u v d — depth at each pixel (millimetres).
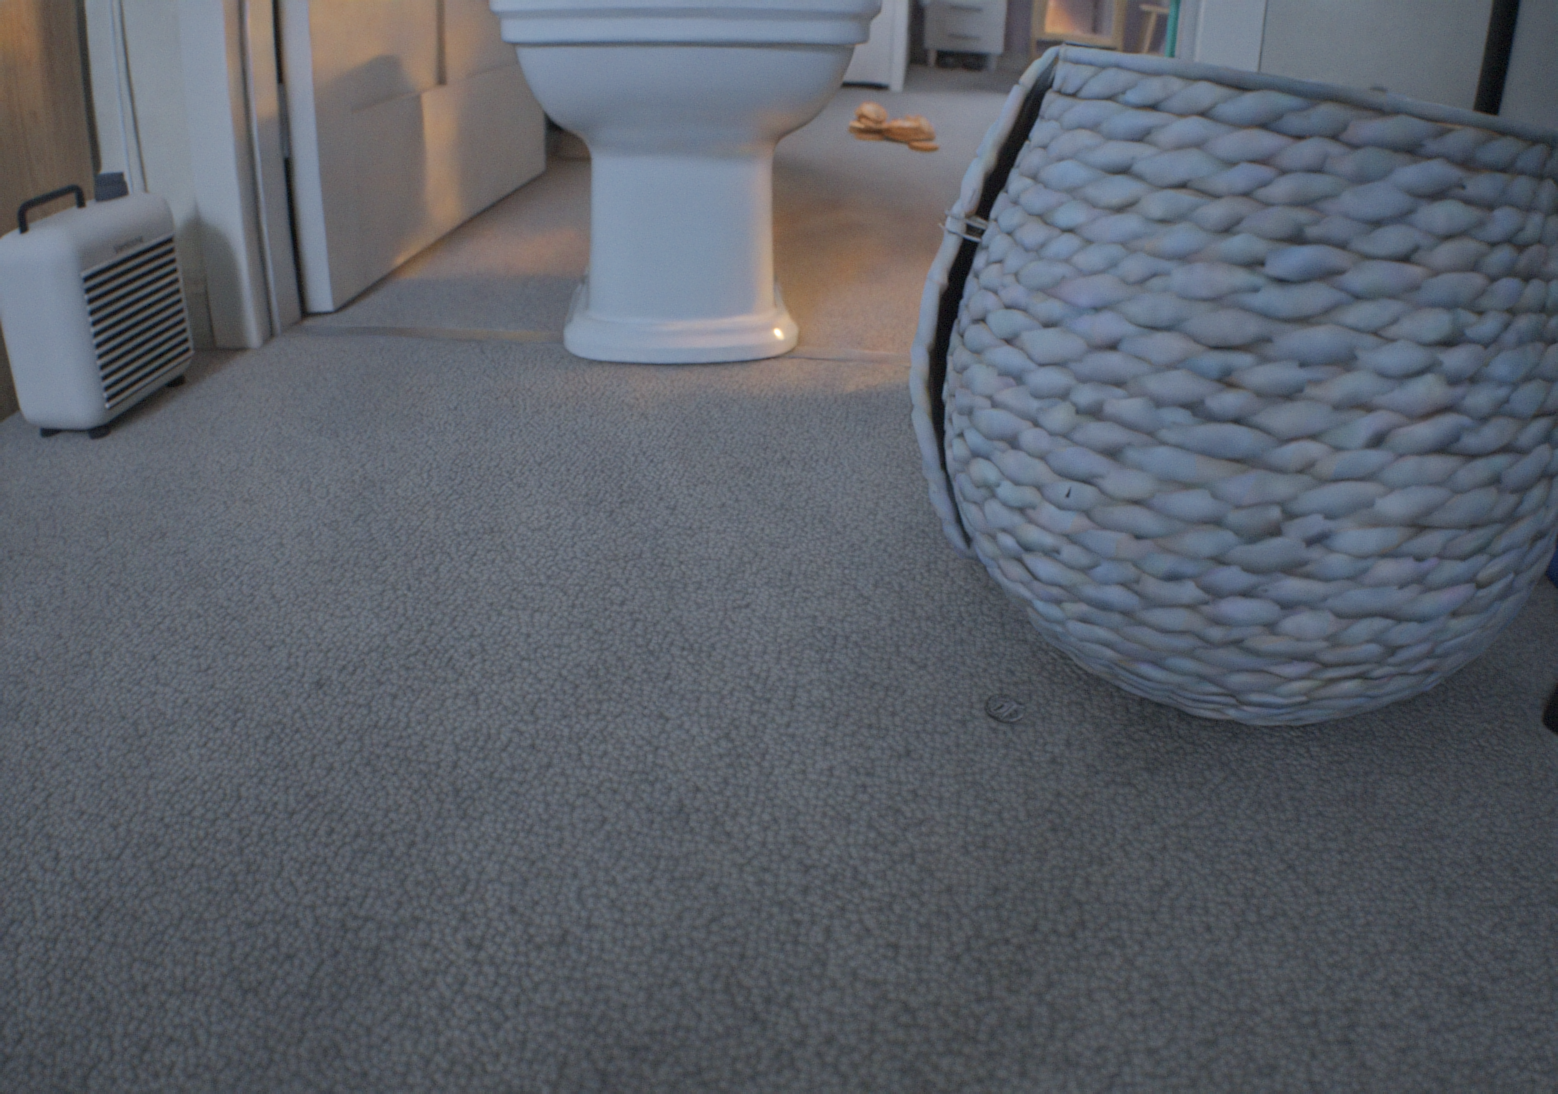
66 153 1019
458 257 1532
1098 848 543
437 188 1571
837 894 512
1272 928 493
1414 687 547
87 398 909
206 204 1089
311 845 515
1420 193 434
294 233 1562
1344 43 912
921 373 668
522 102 1934
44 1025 394
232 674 634
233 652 655
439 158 1563
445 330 1219
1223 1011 450
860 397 1076
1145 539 515
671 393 1066
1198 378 477
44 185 993
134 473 880
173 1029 406
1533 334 456
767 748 605
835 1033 440
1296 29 913
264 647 662
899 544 816
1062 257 525
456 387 1068
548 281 1417
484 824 539
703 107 947
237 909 472
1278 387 462
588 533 812
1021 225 562
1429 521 466
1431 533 467
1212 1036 438
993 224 604
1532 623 752
